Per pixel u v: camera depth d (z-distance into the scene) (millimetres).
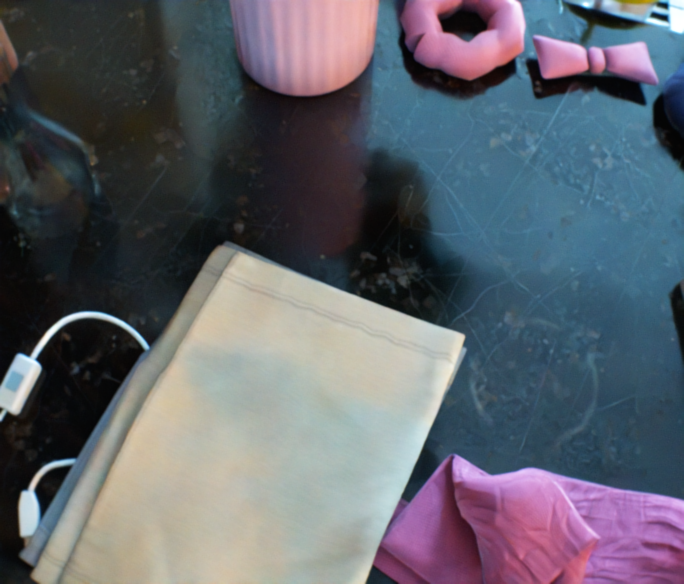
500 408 491
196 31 590
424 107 567
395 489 455
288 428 475
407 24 572
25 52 583
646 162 556
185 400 479
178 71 576
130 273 518
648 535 443
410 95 571
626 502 461
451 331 496
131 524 452
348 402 482
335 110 565
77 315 503
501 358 502
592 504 460
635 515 454
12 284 514
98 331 504
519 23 570
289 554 448
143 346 498
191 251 524
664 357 504
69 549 447
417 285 519
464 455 480
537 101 572
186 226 531
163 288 515
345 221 534
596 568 440
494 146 557
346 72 558
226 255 516
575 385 496
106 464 464
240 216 534
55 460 473
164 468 465
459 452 481
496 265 525
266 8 489
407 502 464
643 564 435
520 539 419
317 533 451
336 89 569
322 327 498
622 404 492
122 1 601
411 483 474
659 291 520
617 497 464
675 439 484
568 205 542
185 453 469
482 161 552
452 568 434
